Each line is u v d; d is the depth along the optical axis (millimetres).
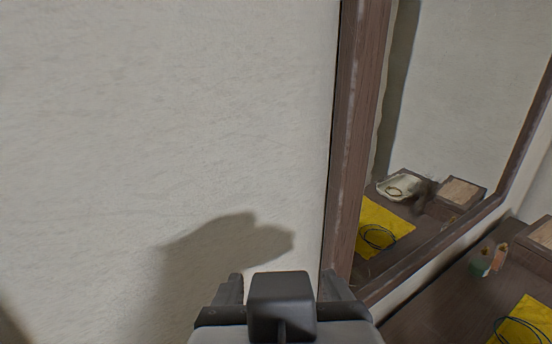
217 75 230
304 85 283
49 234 208
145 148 222
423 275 765
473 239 918
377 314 684
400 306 763
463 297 745
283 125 289
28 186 188
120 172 219
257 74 250
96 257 235
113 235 236
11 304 212
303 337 127
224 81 236
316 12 257
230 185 282
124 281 259
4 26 152
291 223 358
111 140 206
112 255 242
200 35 211
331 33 276
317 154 334
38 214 198
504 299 734
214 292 332
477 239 950
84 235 222
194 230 280
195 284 310
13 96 166
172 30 199
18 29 156
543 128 864
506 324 675
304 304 127
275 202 327
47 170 191
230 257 323
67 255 221
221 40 221
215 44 220
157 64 203
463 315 702
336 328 138
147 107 211
